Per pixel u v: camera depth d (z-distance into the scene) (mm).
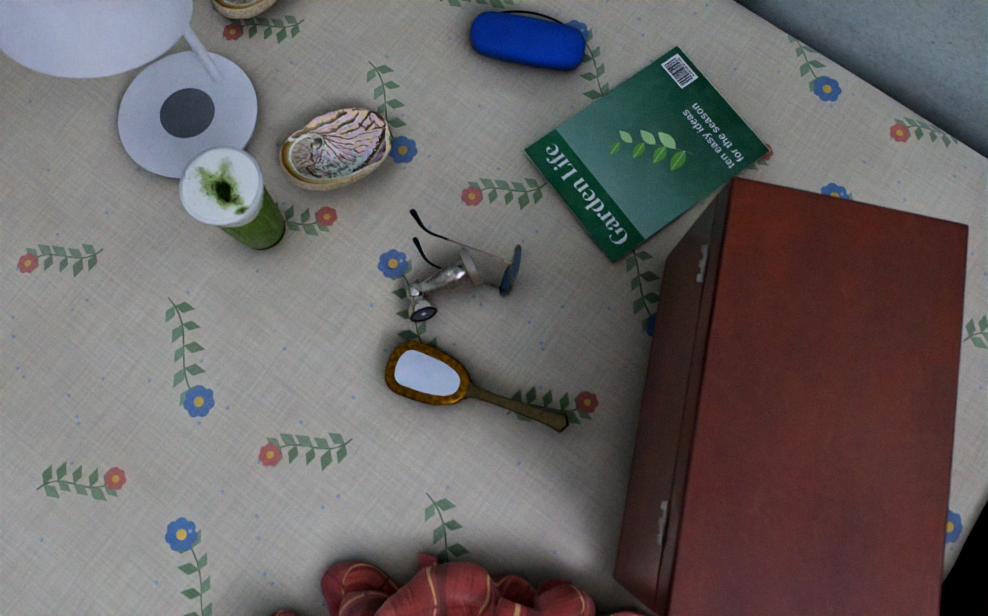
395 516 871
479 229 952
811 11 1066
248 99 976
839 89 1001
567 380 909
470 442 892
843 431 631
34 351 922
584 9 1027
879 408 635
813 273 663
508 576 837
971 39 937
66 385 914
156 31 710
